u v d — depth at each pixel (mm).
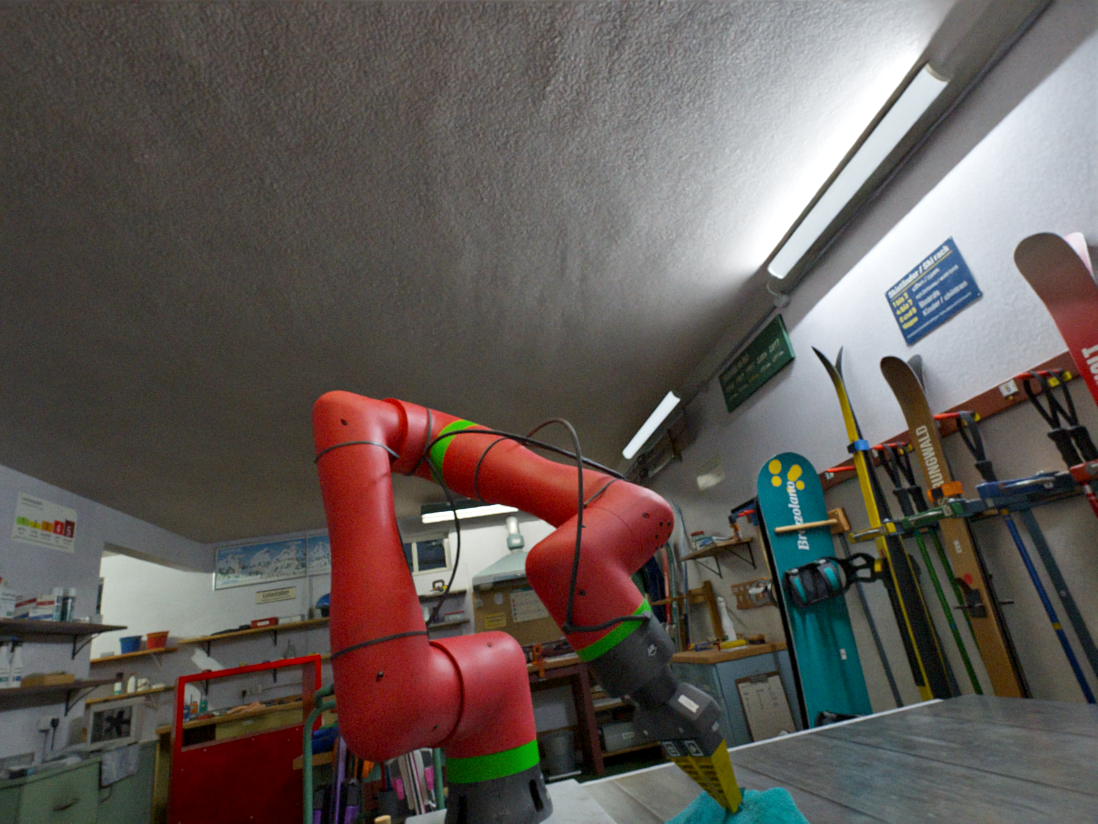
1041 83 1398
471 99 1436
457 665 766
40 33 1140
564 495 798
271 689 4841
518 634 5246
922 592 1925
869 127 1751
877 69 1555
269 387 2656
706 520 3523
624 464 4942
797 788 775
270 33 1211
